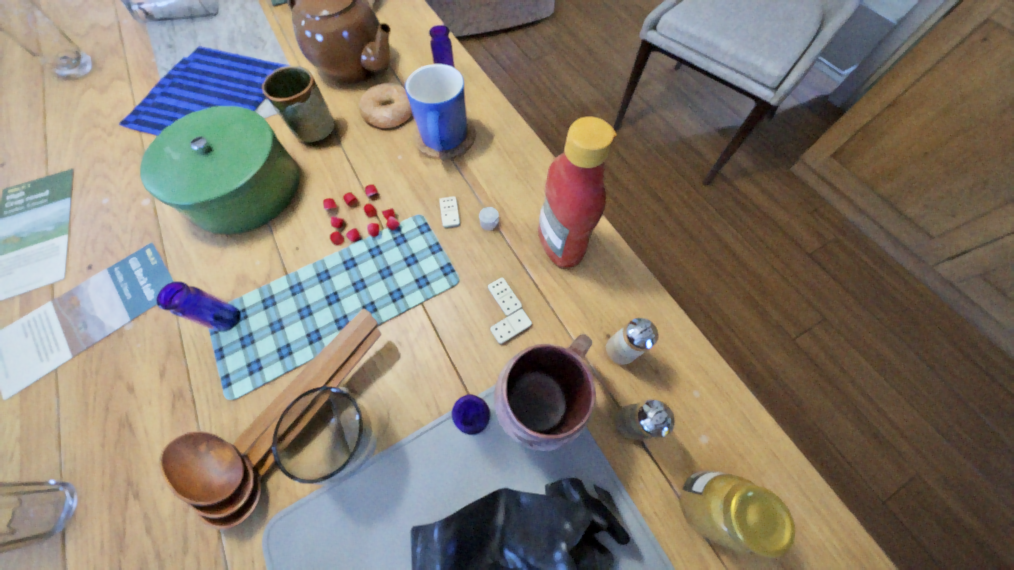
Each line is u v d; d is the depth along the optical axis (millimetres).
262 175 492
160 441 419
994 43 910
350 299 485
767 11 1175
